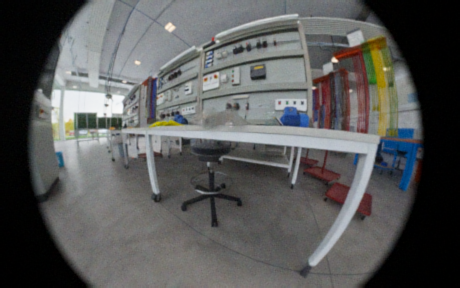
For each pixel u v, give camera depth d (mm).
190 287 238
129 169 1436
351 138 185
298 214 702
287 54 716
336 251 291
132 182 1074
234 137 368
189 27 3706
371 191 657
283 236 524
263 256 409
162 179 1281
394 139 594
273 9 2457
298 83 727
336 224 221
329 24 1833
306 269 240
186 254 413
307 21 2169
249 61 945
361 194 170
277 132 292
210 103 1255
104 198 651
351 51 478
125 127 2278
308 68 673
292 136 275
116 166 1458
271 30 721
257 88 911
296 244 442
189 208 814
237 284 267
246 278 295
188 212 764
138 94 2137
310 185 1149
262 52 864
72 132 12638
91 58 2758
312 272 242
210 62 1153
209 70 1139
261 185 1252
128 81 7951
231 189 1166
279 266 332
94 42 1963
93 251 197
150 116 2048
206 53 1155
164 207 777
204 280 282
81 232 242
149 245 409
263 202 919
